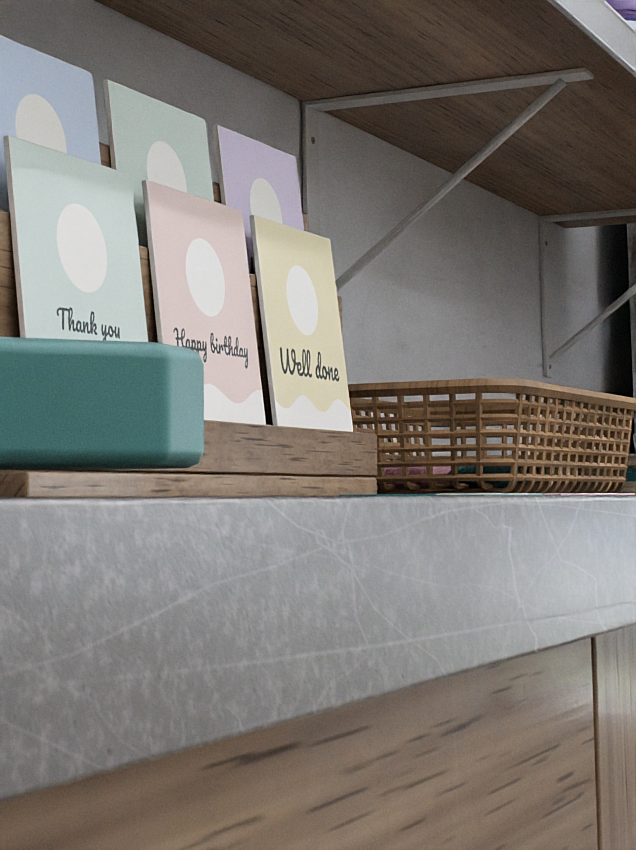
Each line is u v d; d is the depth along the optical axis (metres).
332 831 0.289
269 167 0.928
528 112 1.255
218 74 1.208
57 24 1.021
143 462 0.368
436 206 1.593
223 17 1.098
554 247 1.934
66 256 0.694
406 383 1.029
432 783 0.332
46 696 0.172
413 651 0.262
